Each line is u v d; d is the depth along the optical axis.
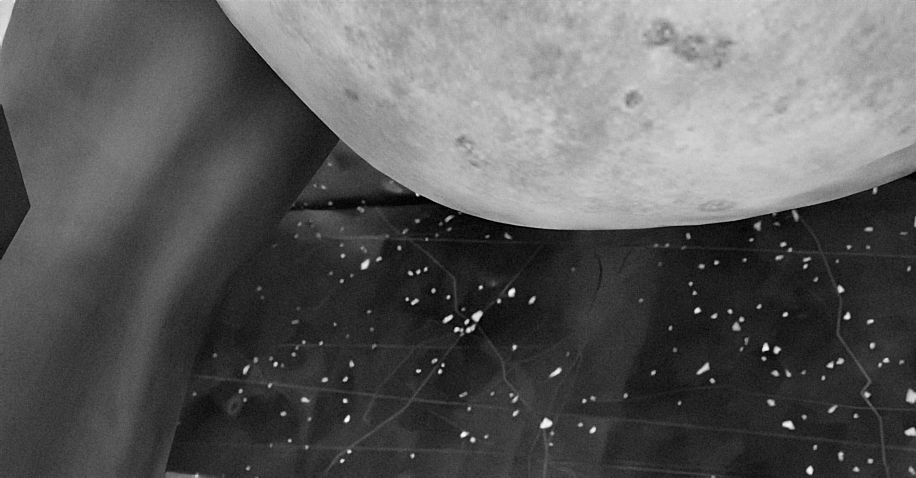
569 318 0.260
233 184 0.189
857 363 0.220
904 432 0.209
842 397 0.218
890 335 0.219
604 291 0.259
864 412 0.214
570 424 0.246
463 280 0.283
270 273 0.321
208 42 0.186
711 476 0.224
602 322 0.255
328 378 0.290
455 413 0.264
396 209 0.307
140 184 0.181
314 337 0.300
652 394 0.240
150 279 0.181
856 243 0.232
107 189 0.180
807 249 0.237
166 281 0.183
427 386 0.272
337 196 0.318
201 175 0.185
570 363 0.254
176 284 0.184
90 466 0.169
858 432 0.213
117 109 0.182
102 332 0.174
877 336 0.220
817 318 0.229
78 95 0.182
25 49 0.189
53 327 0.171
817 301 0.230
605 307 0.257
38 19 0.190
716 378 0.234
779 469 0.217
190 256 0.186
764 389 0.227
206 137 0.185
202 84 0.185
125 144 0.181
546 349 0.259
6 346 0.167
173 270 0.184
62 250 0.176
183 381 0.189
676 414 0.234
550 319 0.263
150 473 0.180
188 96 0.184
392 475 0.264
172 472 0.303
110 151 0.180
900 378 0.214
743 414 0.227
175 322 0.185
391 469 0.265
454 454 0.258
